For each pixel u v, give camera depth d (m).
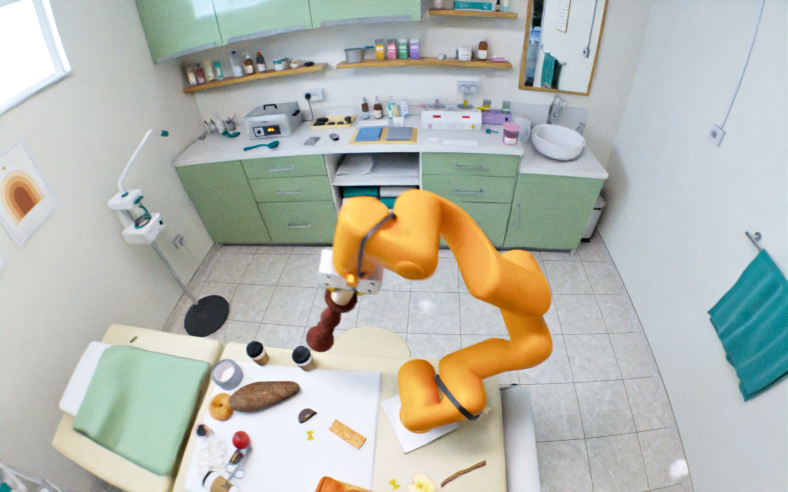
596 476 1.291
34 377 0.893
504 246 2.324
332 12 1.435
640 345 1.796
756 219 0.942
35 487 0.718
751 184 0.956
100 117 1.264
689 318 1.373
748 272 0.930
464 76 1.944
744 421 0.893
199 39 1.492
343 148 1.827
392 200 2.190
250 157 1.882
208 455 0.820
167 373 1.012
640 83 1.716
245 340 1.929
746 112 0.921
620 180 2.106
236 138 2.069
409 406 0.678
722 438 0.996
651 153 1.704
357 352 1.319
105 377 0.898
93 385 0.880
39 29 0.742
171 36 1.453
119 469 0.748
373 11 1.432
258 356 1.007
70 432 0.797
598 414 1.522
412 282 2.253
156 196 1.811
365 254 0.441
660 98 1.537
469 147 1.777
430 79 1.976
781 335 0.737
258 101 2.109
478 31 1.722
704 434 1.119
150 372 1.009
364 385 1.031
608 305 2.038
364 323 2.021
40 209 0.965
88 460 0.741
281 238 2.406
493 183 1.952
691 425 1.227
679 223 1.479
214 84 1.868
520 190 1.969
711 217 1.227
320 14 1.441
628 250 2.021
